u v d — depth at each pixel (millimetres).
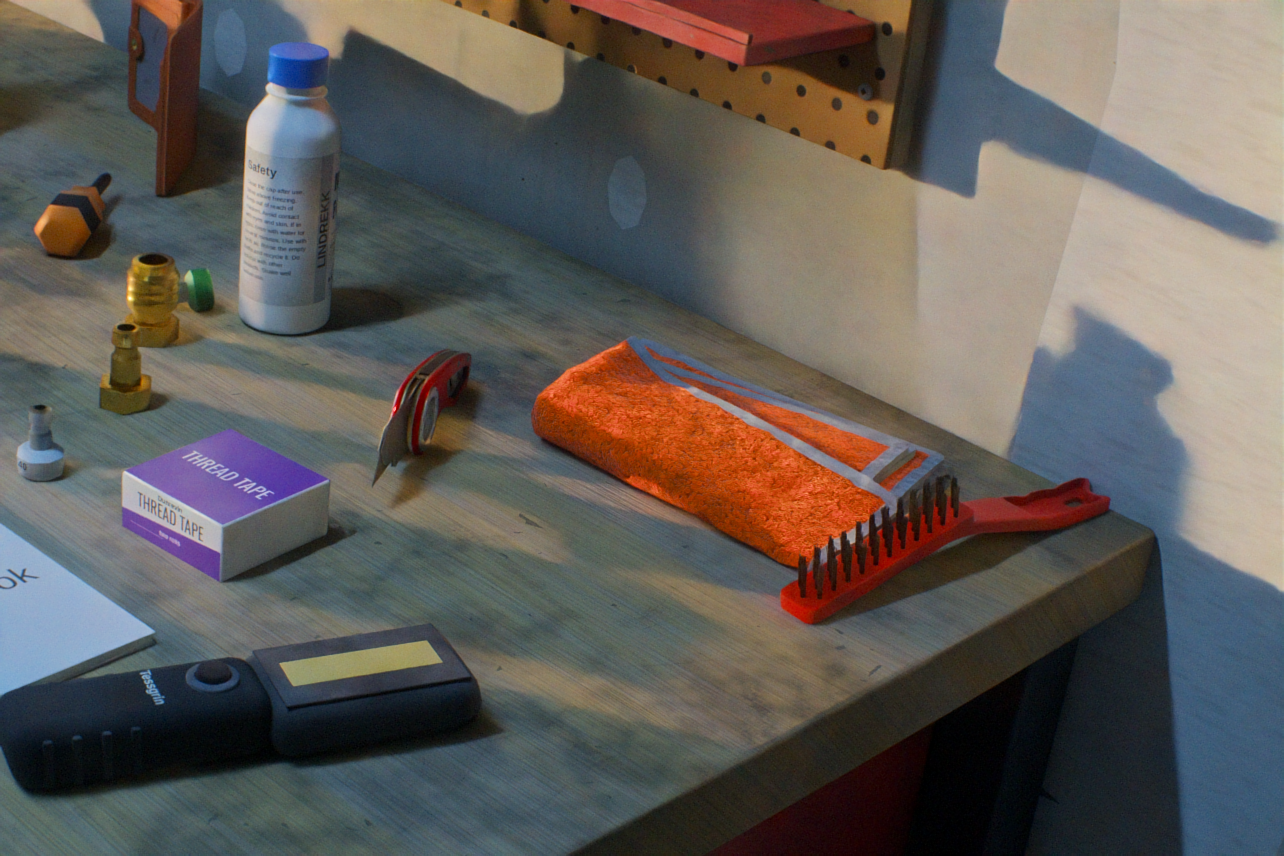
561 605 1022
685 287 1356
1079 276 1155
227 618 978
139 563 1011
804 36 1131
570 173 1398
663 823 897
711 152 1312
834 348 1287
